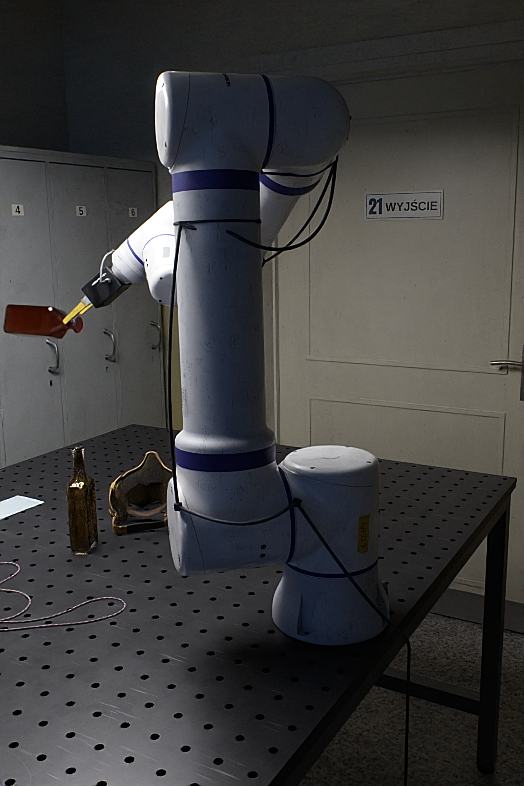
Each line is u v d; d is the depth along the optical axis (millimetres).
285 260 3112
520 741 2314
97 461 2235
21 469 2169
